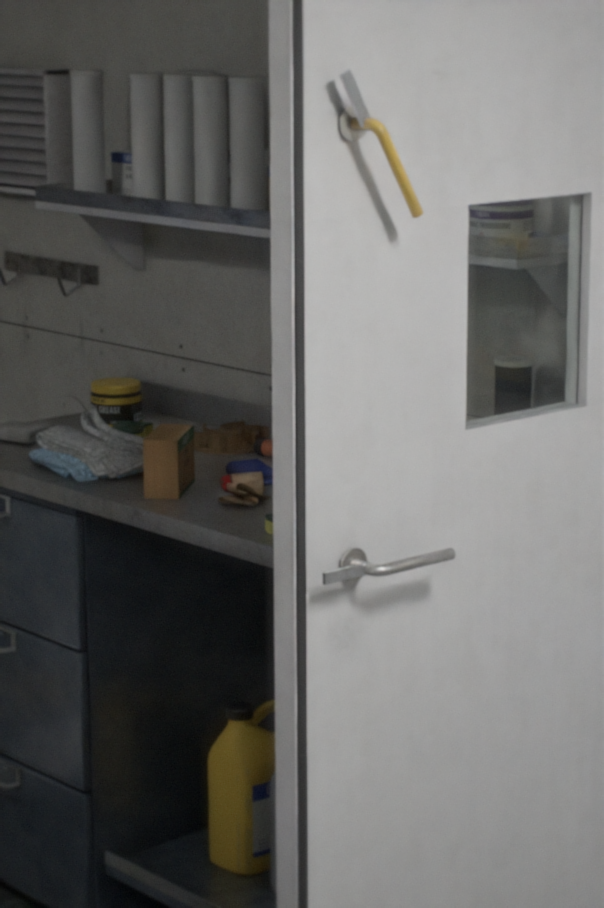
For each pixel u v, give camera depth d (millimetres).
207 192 3754
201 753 3963
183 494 3575
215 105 3720
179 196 3829
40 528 3753
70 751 3794
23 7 4419
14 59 4473
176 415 4213
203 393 4147
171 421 4178
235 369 4079
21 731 3909
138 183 3893
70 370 4498
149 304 4253
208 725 3963
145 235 4227
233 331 4065
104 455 3685
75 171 4035
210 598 3914
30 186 4465
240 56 3923
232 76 3690
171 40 4068
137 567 3778
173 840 3940
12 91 4416
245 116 3658
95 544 3702
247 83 3645
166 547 3818
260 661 4031
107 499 3547
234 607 3960
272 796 3670
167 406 4231
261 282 3980
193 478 3653
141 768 3864
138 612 3797
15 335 4636
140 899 3916
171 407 4221
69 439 3734
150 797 3891
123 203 3869
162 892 3714
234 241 4021
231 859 3786
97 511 3573
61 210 4020
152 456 3529
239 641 3983
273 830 3682
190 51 4030
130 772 3847
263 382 4022
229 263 4042
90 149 4013
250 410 4035
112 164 4114
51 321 4523
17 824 3971
